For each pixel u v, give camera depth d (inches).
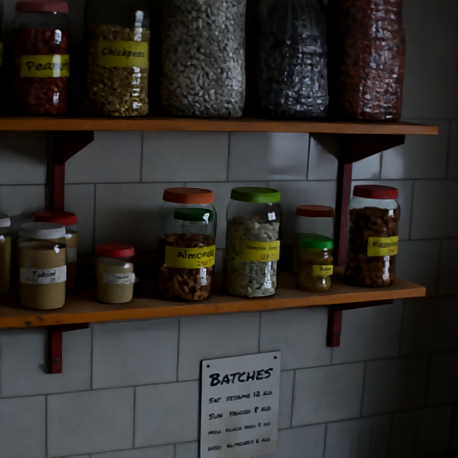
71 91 76.28
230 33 72.89
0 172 74.99
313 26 76.18
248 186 84.41
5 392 78.18
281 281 81.68
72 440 81.45
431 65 90.47
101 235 79.46
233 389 87.03
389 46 78.14
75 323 73.58
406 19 88.42
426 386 97.04
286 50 75.02
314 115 76.73
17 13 73.34
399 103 80.72
